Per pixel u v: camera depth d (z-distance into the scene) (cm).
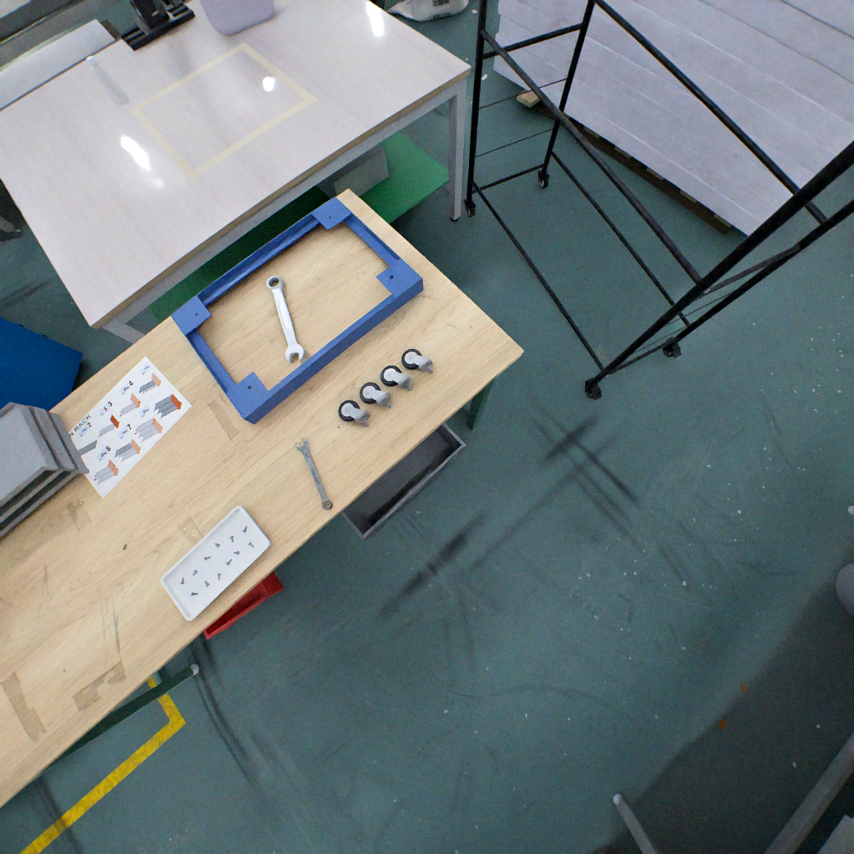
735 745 123.0
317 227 90.1
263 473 74.5
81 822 120.6
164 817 121.0
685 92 144.6
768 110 129.5
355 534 146.0
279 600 140.1
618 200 185.7
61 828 120.1
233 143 108.6
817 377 158.3
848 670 127.8
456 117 129.7
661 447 151.9
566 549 142.7
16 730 62.6
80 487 74.6
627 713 127.1
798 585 136.3
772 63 119.0
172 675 133.4
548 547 143.1
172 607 68.1
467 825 119.2
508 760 124.3
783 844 102.5
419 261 86.6
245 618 138.5
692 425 154.0
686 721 125.7
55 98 118.4
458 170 153.7
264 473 74.5
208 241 100.1
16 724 62.9
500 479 150.3
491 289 172.8
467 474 151.1
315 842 118.6
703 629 133.5
